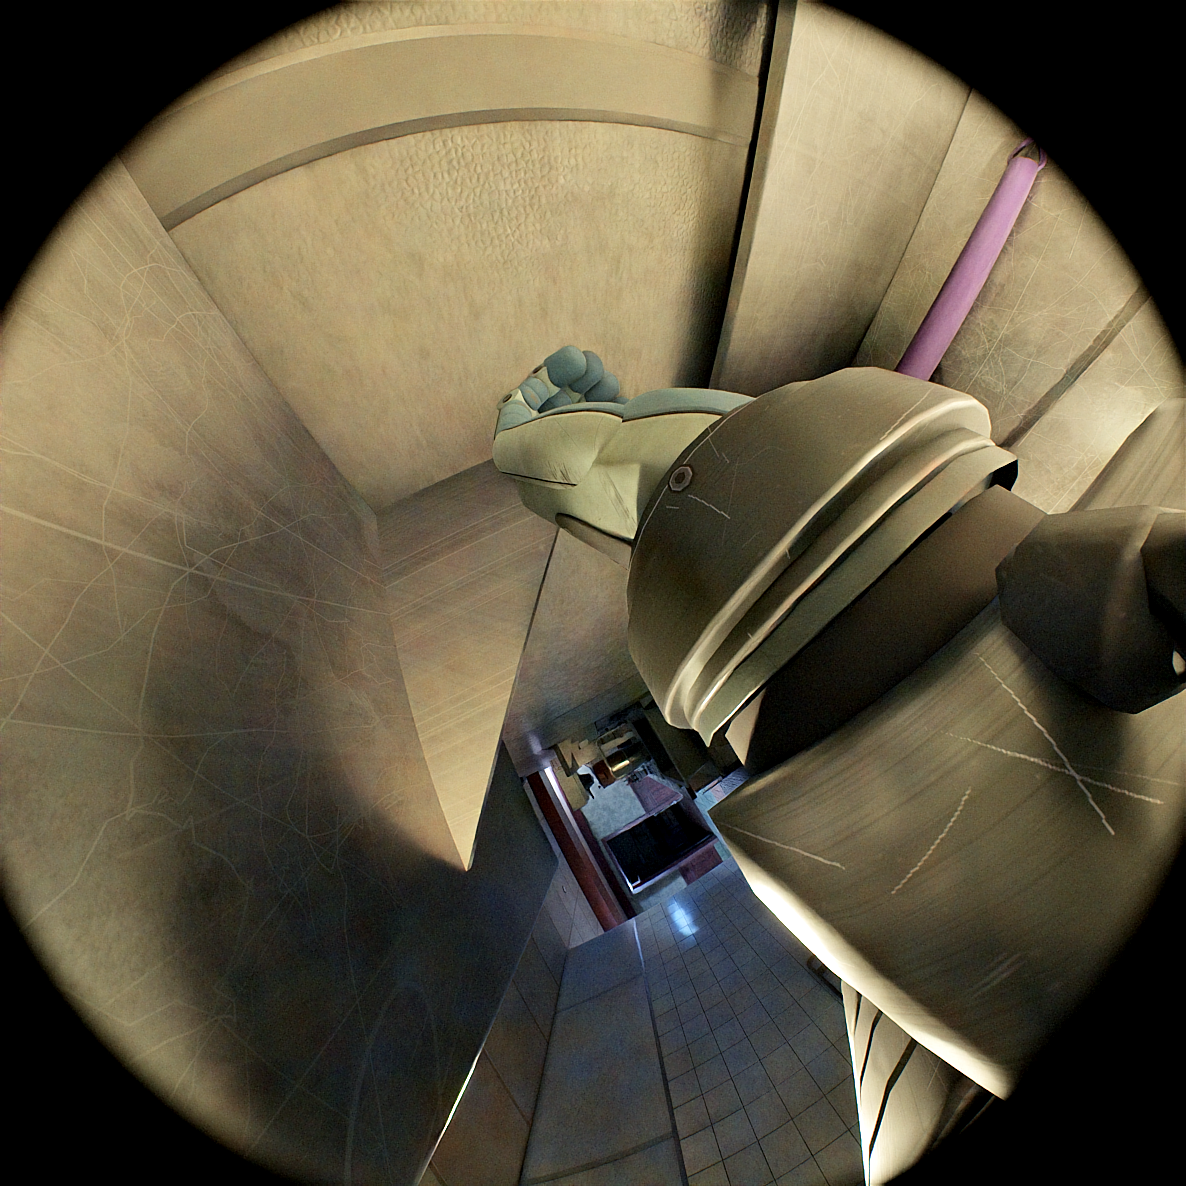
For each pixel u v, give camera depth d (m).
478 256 0.091
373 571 0.133
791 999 0.841
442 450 0.161
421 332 0.107
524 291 0.112
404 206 0.065
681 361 0.181
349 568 0.111
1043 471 0.106
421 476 0.167
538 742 1.462
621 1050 0.957
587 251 0.105
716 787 4.031
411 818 0.075
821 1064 0.491
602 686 1.009
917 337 0.130
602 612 0.481
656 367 0.178
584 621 0.475
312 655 0.070
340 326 0.089
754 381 0.186
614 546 0.062
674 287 0.134
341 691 0.075
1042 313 0.068
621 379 0.176
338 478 0.130
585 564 0.343
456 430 0.156
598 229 0.098
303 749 0.053
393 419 0.133
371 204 0.060
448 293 0.099
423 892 0.060
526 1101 0.710
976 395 0.131
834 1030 0.591
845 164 0.067
